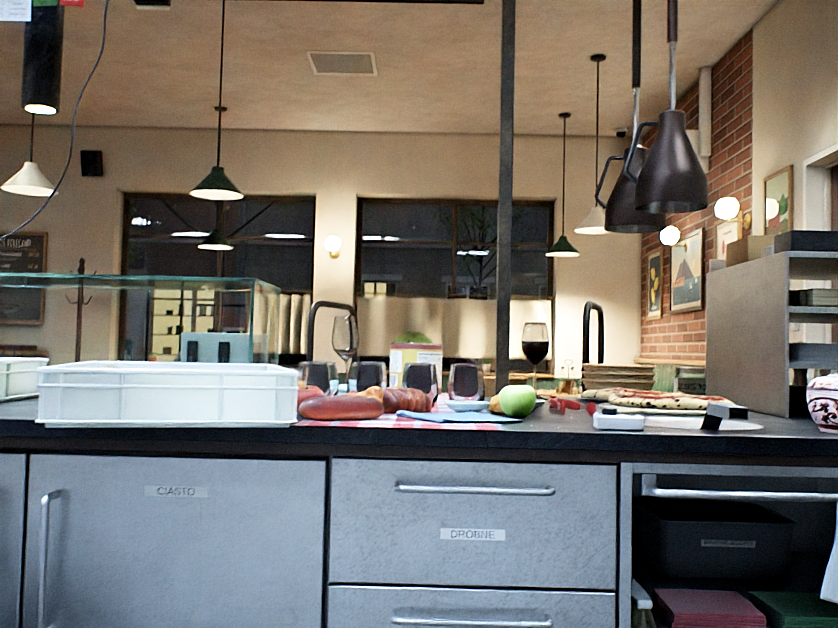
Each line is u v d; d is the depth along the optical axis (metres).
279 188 7.375
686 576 1.825
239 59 5.623
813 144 4.059
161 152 7.403
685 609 1.487
